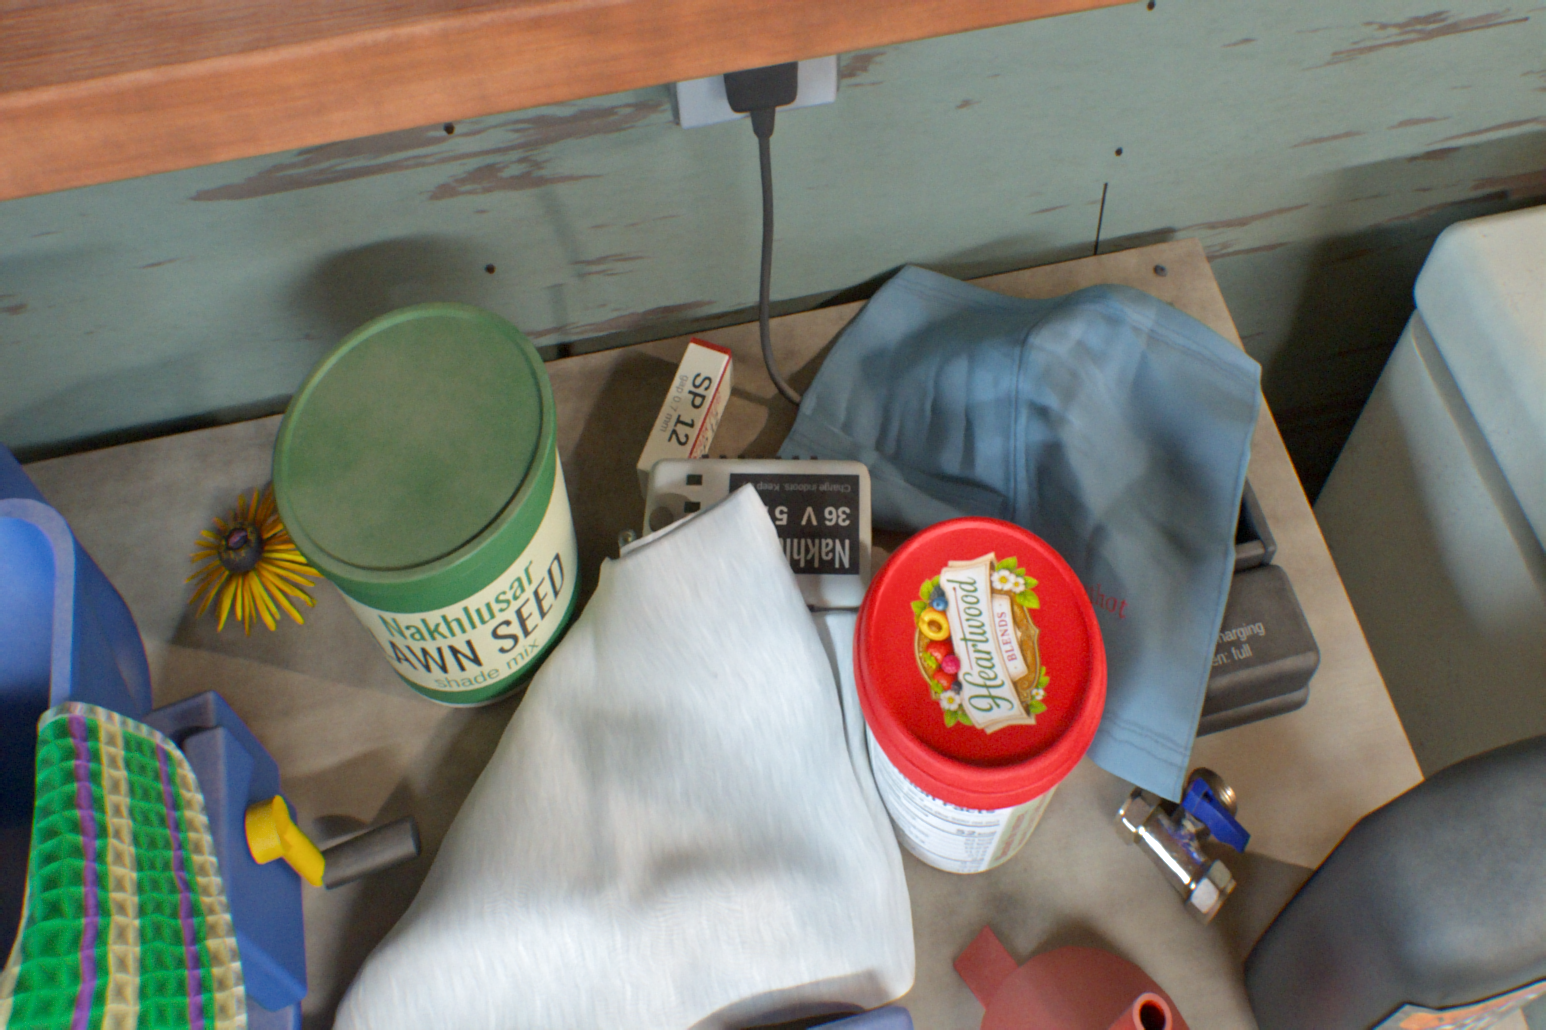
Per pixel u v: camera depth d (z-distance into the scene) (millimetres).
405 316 571
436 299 688
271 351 703
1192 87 694
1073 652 491
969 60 641
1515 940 381
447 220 656
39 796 353
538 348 740
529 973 512
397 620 534
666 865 533
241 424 701
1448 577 709
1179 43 672
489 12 224
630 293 726
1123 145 711
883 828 546
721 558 555
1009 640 494
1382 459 762
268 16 225
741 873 531
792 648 554
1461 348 669
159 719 514
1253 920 548
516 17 225
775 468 595
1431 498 715
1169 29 652
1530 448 623
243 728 544
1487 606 676
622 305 731
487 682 591
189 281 649
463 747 599
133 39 223
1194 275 737
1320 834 566
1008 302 714
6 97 217
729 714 572
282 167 604
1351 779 579
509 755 563
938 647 493
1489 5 696
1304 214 790
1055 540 609
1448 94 734
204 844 398
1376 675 605
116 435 721
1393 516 758
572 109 614
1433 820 400
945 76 657
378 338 566
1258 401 618
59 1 229
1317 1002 461
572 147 641
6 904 475
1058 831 570
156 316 659
